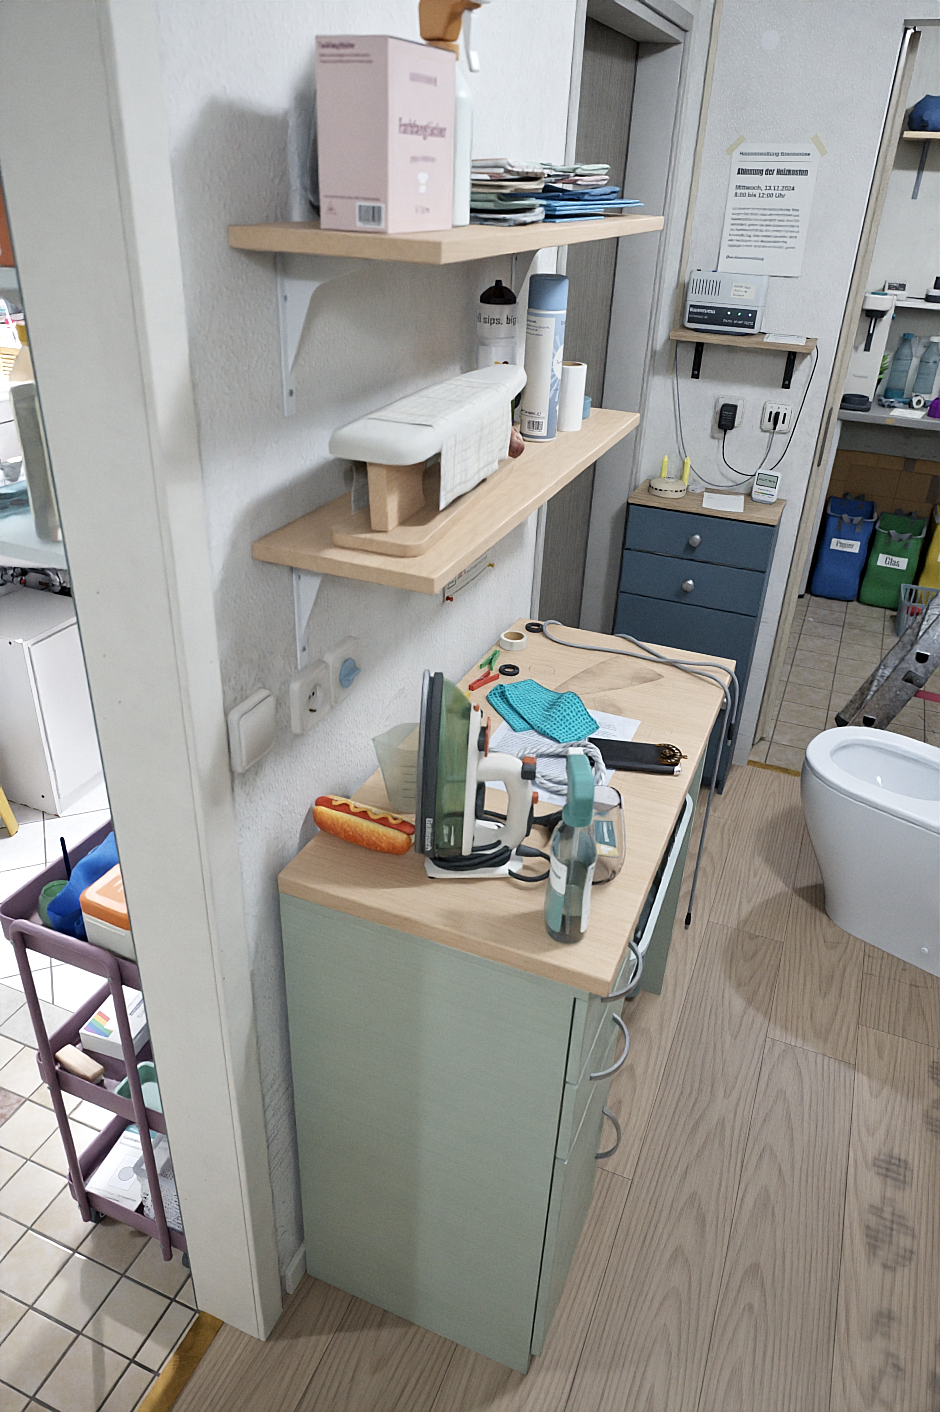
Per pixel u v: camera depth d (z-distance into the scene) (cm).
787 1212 180.9
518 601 201.7
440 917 118.6
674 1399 152.4
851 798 231.7
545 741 156.0
